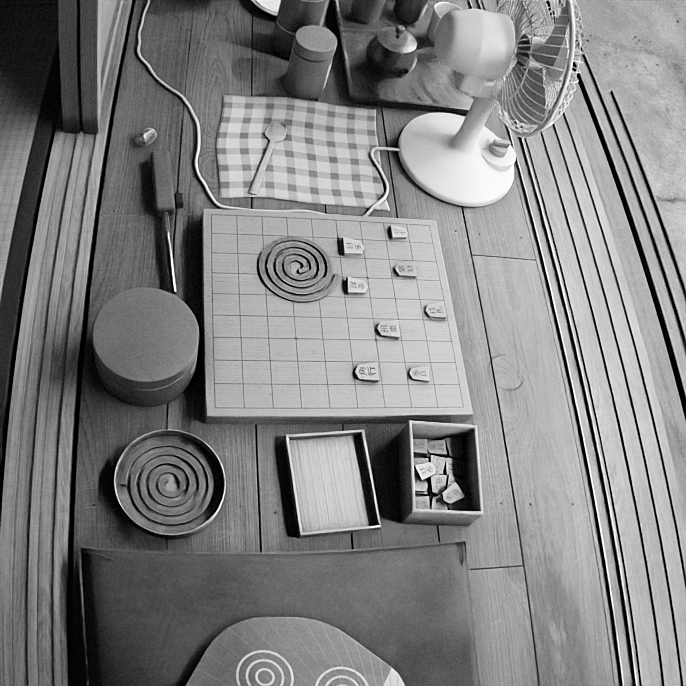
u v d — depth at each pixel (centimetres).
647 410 118.3
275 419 101.8
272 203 121.4
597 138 148.5
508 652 94.3
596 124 151.4
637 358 123.0
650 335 126.2
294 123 130.8
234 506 96.6
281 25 133.2
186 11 140.4
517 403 113.3
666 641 99.4
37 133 118.4
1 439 93.5
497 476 106.8
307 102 134.0
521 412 112.7
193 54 134.6
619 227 137.1
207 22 139.9
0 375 97.5
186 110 127.3
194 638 82.6
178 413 101.0
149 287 109.2
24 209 110.9
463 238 126.5
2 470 93.6
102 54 121.0
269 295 109.6
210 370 102.0
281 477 100.0
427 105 137.7
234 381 102.0
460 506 101.0
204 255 110.5
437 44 110.9
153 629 82.2
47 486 92.3
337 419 103.8
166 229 112.7
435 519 98.9
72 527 133.0
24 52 126.9
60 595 85.8
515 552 101.7
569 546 103.7
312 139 129.8
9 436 93.9
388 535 99.2
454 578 93.6
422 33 150.9
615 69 239.2
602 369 120.2
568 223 134.0
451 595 92.1
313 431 104.1
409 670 86.3
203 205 118.3
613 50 245.1
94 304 105.9
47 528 89.7
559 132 145.8
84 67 108.2
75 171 116.3
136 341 96.4
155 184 115.7
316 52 124.7
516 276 125.1
